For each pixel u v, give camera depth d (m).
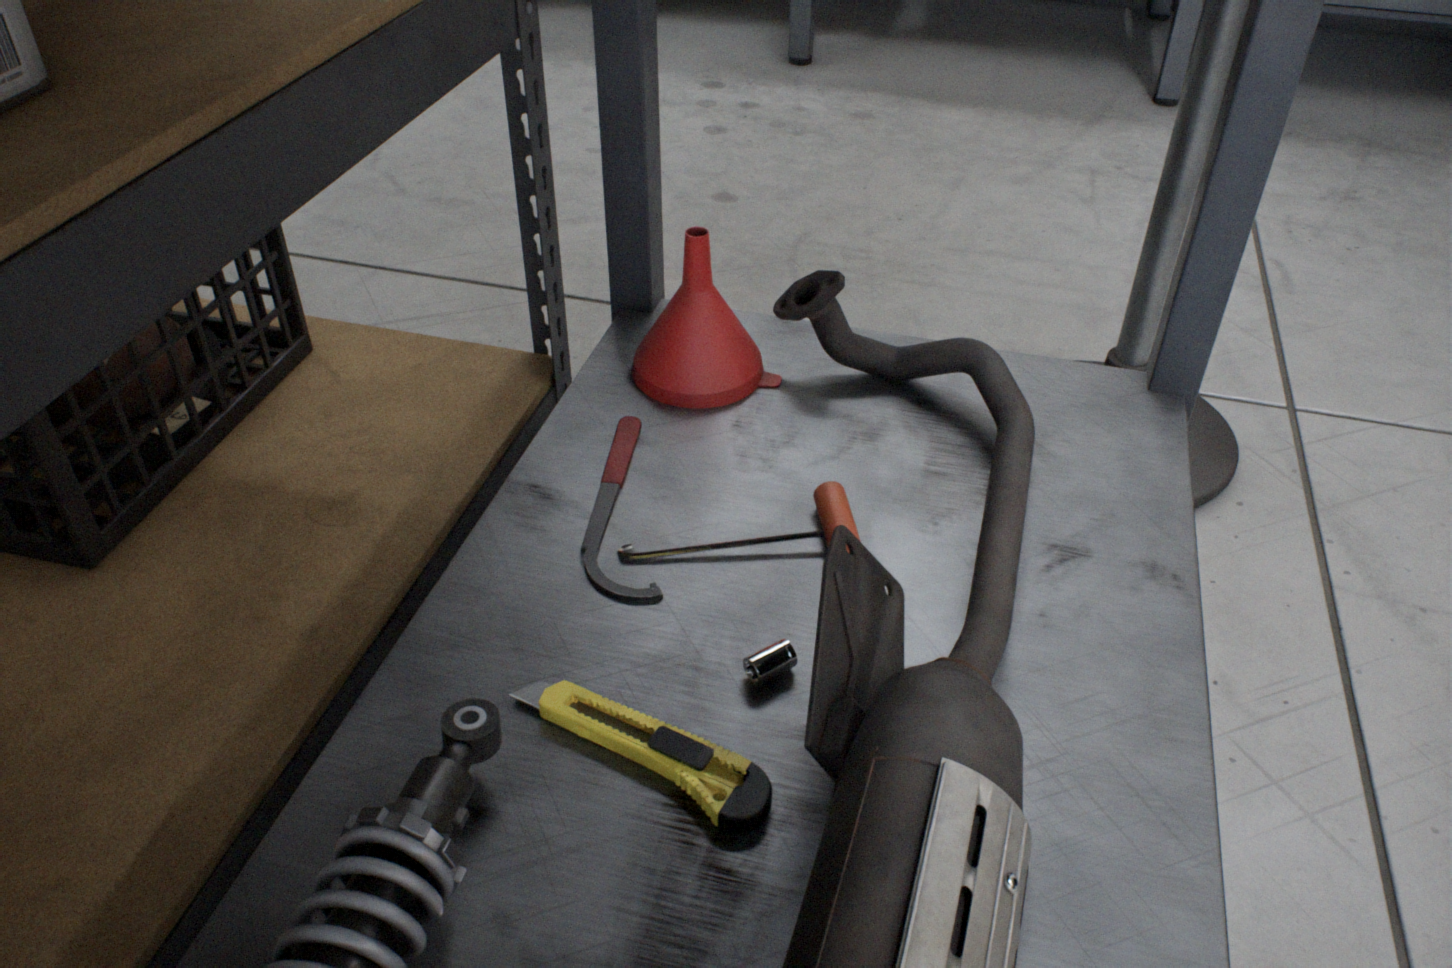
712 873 0.585
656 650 0.704
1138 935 0.564
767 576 0.757
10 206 0.492
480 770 0.632
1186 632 0.725
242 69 0.626
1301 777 0.884
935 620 0.729
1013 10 2.397
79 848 0.701
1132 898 0.579
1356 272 1.528
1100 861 0.596
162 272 0.569
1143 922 0.569
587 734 0.645
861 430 0.886
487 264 1.491
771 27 2.273
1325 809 0.862
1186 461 0.865
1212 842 0.606
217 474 0.985
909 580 0.757
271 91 0.631
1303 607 1.030
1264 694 0.949
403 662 0.692
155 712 0.784
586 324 1.381
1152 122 1.927
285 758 0.763
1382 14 1.839
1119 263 1.533
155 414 0.934
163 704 0.789
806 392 0.925
